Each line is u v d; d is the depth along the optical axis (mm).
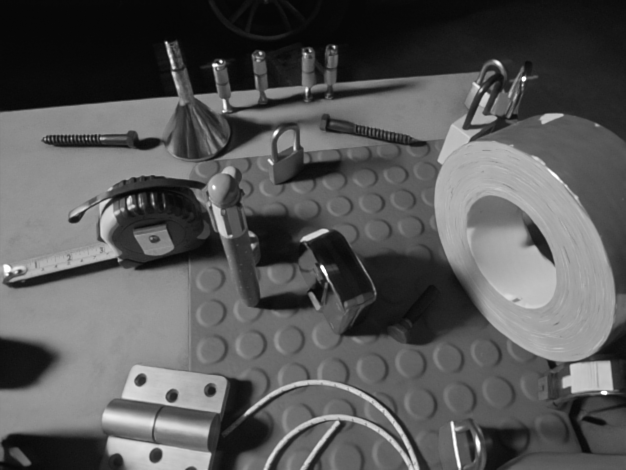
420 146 429
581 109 1957
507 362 325
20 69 2046
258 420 303
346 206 393
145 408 288
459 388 315
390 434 300
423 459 292
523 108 1954
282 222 384
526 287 311
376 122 452
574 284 243
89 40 2154
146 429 280
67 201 399
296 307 345
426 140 440
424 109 462
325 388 315
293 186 403
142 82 2008
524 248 331
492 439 299
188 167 420
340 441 297
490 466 290
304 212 389
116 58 2089
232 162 416
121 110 456
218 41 1958
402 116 456
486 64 418
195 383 305
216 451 293
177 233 338
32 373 322
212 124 415
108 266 367
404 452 291
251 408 304
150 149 430
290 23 1951
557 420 305
